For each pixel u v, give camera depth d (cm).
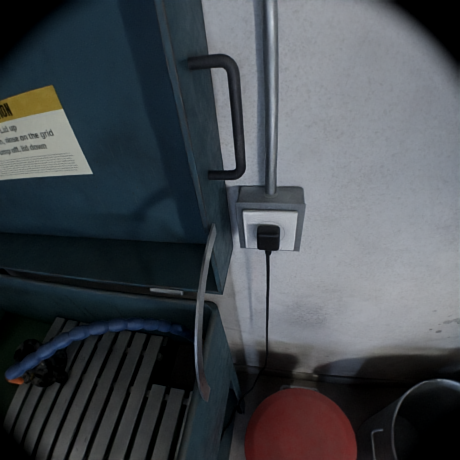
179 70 20.3
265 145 34.3
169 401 46.7
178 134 35.3
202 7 25.3
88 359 54.2
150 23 25.9
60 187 46.7
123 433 43.2
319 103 30.8
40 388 49.9
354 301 61.0
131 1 24.3
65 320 62.0
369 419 88.2
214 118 31.7
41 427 44.2
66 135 38.2
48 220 54.7
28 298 58.2
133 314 50.9
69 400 48.1
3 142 41.0
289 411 68.3
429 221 40.2
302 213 38.1
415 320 62.8
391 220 41.7
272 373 110.5
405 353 78.3
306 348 86.7
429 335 67.5
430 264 47.3
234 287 65.8
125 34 27.0
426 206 38.2
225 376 51.1
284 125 33.8
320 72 28.2
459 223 39.0
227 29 26.6
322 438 62.1
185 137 23.9
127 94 32.3
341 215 43.0
